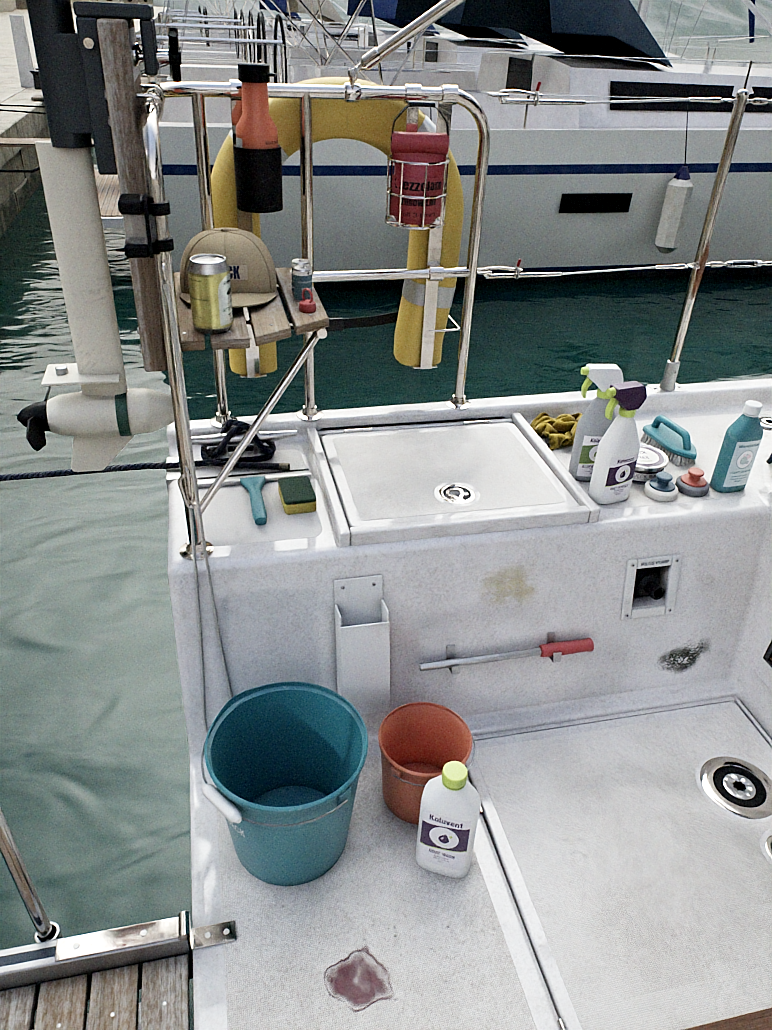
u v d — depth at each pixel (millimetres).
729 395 2049
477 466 1700
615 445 1552
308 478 1606
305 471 1671
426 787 1297
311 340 1400
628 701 1721
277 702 1402
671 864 1395
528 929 1289
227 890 1322
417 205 1506
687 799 1514
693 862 1400
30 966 1169
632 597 1632
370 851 1393
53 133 1164
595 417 1623
